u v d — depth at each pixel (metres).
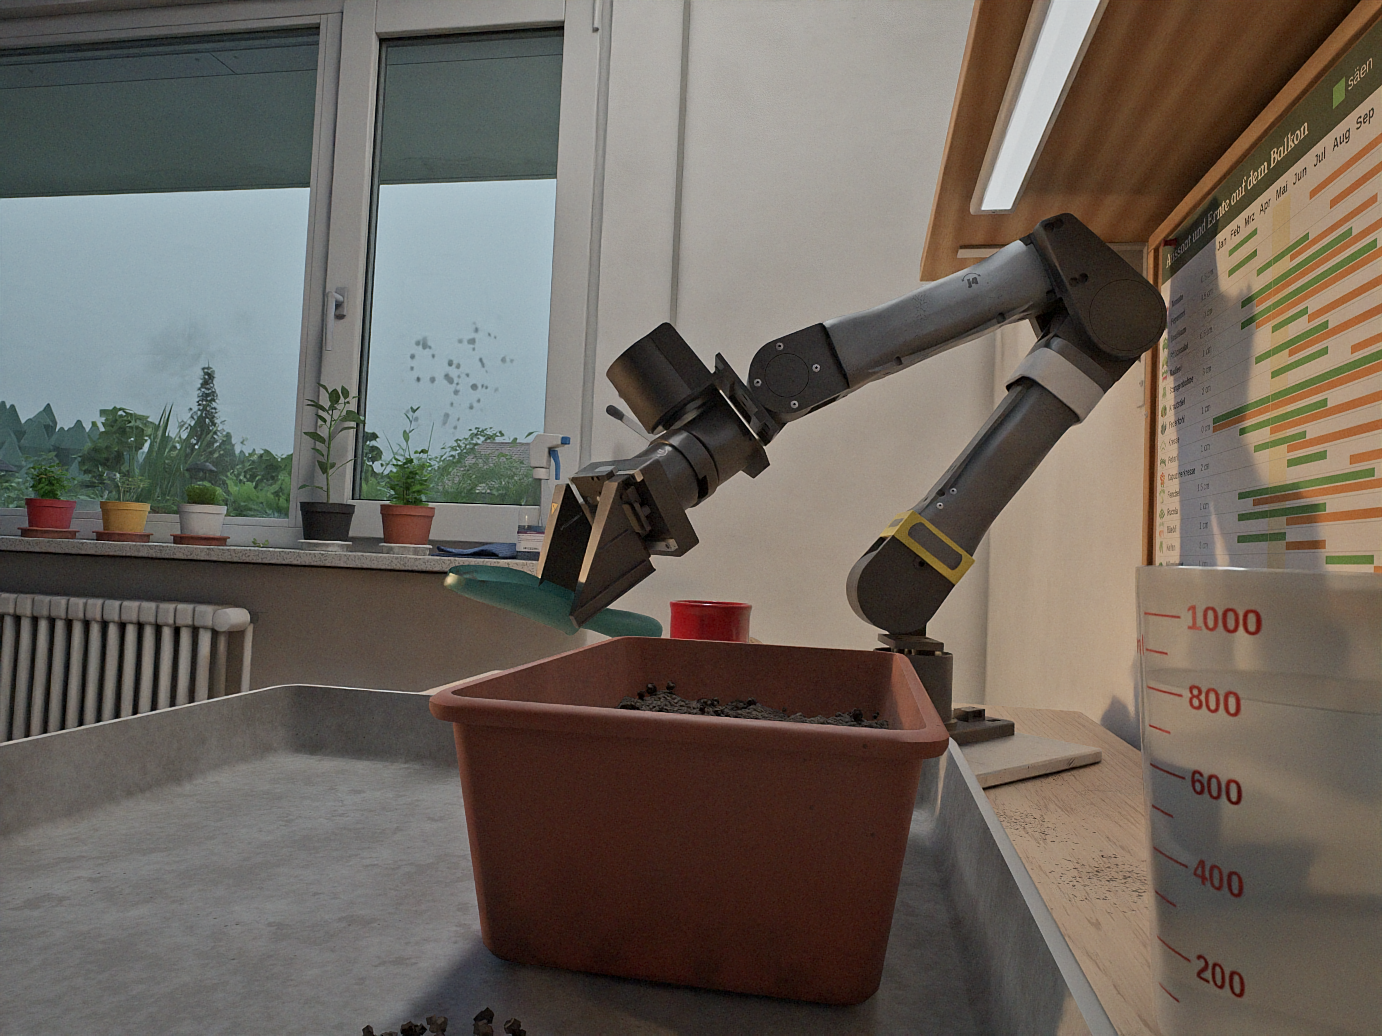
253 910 0.341
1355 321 0.458
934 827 0.479
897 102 1.867
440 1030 0.257
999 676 1.600
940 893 0.390
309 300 2.139
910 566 0.678
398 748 0.586
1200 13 0.490
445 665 1.983
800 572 1.853
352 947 0.313
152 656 1.993
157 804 0.469
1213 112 0.593
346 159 2.114
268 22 2.198
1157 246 0.772
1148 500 0.767
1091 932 0.360
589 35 2.019
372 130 2.127
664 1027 0.269
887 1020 0.279
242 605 2.081
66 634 2.041
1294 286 0.525
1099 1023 0.197
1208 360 0.653
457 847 0.422
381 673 2.010
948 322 0.687
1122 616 0.875
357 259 2.095
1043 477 1.277
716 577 1.884
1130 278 0.669
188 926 0.325
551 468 1.982
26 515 2.250
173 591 2.116
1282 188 0.545
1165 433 0.740
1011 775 0.604
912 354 0.694
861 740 0.264
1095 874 0.428
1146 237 0.816
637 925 0.289
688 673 0.526
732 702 0.515
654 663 0.531
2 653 2.052
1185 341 0.701
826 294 1.873
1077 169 0.685
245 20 2.212
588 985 0.294
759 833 0.279
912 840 0.464
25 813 0.410
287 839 0.423
